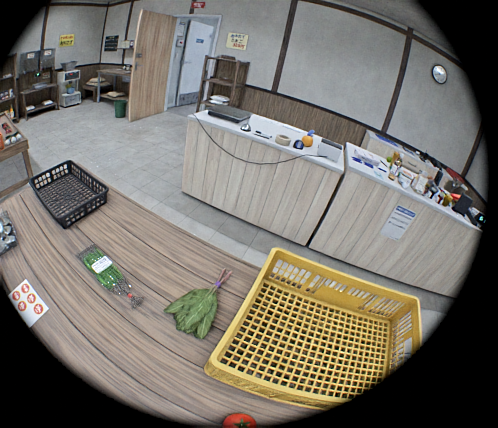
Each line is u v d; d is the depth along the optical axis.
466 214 1.207
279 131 1.886
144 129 3.460
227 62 3.441
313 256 1.775
